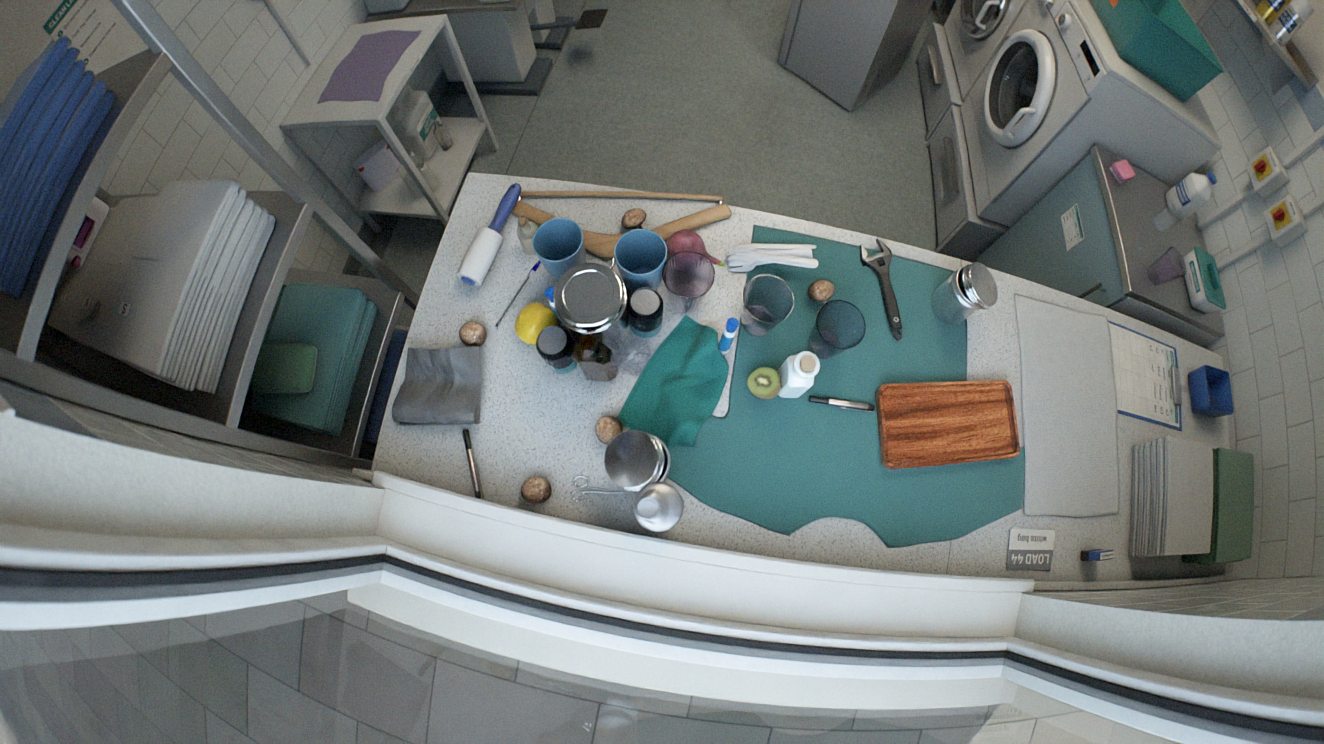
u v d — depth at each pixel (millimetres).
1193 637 308
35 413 177
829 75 2040
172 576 264
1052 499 808
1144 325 916
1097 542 786
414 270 1910
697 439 843
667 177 2021
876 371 876
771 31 2295
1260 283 765
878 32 1657
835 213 1988
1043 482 818
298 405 818
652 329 845
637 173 2026
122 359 435
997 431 834
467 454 824
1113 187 1026
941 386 853
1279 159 606
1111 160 1055
